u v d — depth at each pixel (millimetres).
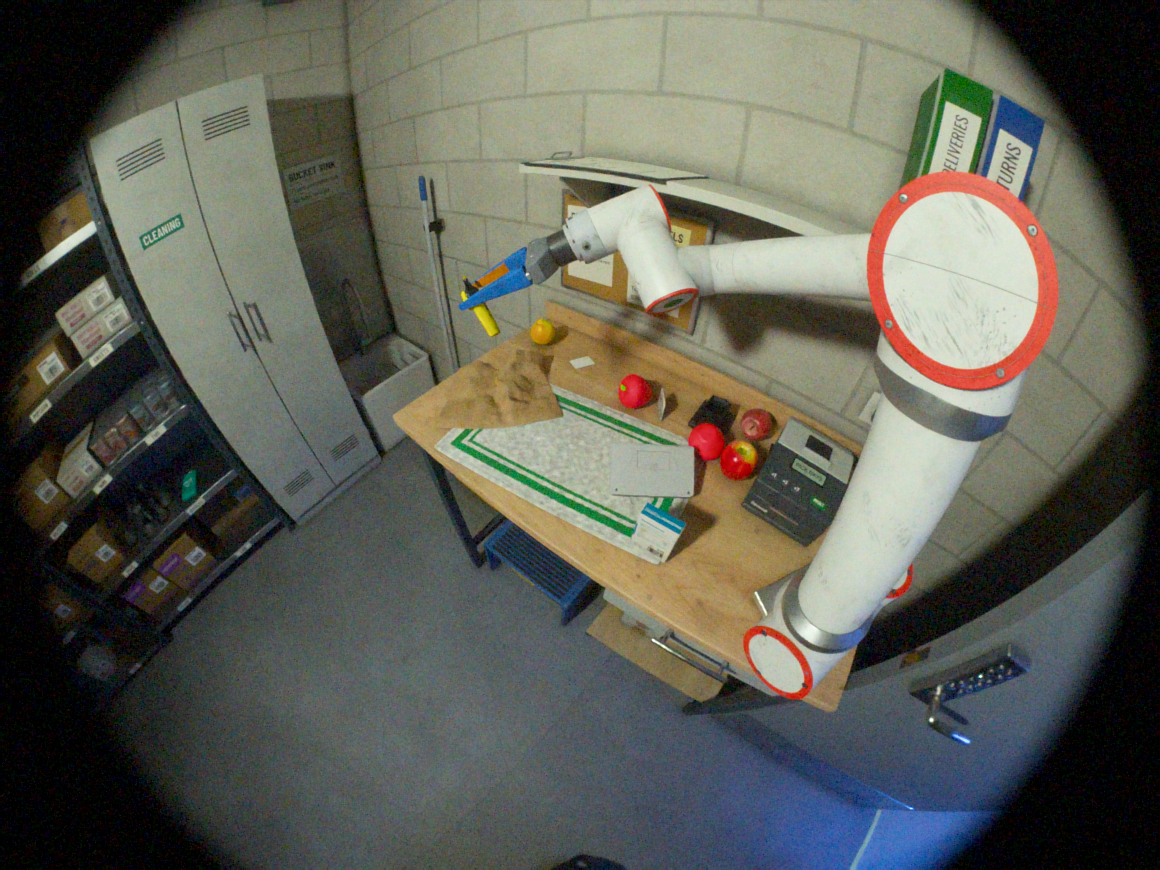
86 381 591
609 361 1020
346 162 1280
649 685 1149
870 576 226
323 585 1322
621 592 575
